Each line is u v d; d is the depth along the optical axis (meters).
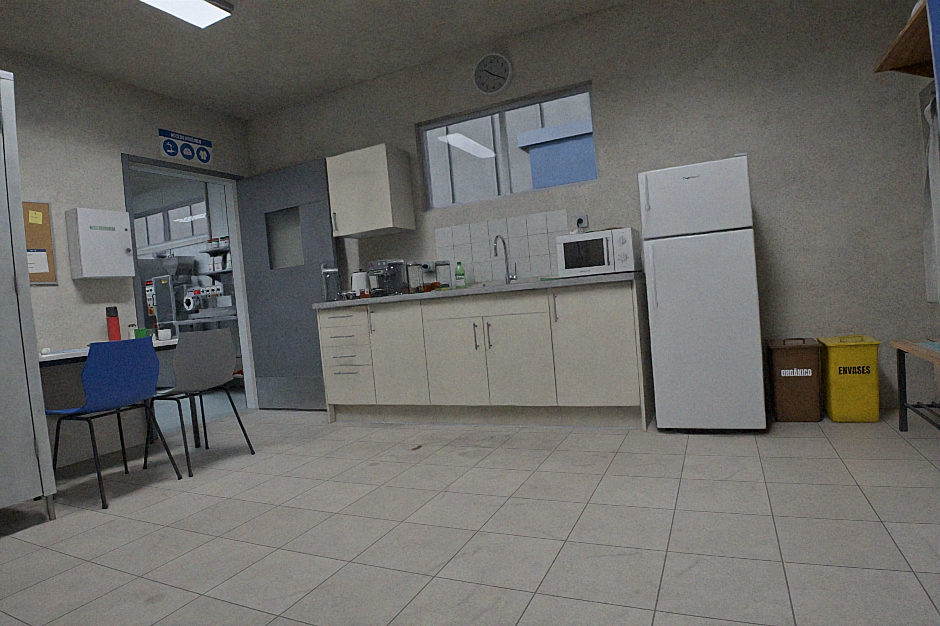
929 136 2.429
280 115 4.704
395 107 4.192
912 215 2.833
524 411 3.362
